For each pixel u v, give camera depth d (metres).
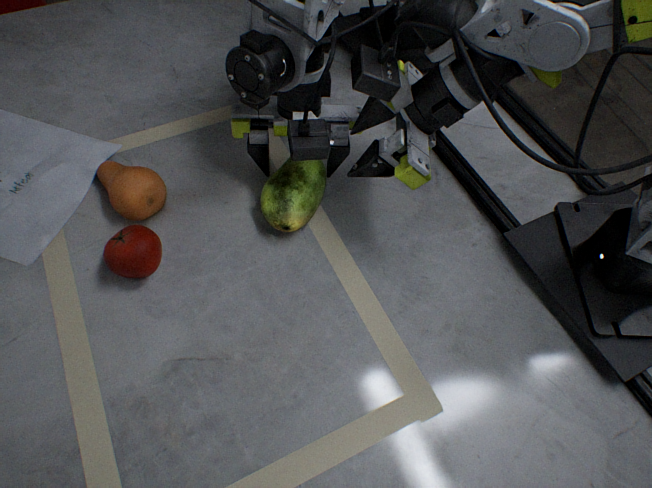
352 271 0.583
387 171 0.504
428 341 0.538
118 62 0.780
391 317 0.552
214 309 0.548
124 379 0.501
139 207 0.570
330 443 0.474
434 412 0.495
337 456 0.468
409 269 0.588
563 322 0.557
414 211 0.637
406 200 0.647
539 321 0.557
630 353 0.512
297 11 0.445
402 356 0.527
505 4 0.363
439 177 0.672
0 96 0.725
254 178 0.657
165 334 0.530
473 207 0.645
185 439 0.471
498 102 0.758
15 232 0.593
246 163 0.672
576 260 0.563
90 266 0.572
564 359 0.533
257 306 0.553
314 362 0.519
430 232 0.620
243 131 0.572
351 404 0.496
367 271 0.584
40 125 0.693
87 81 0.751
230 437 0.474
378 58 0.450
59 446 0.464
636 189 1.866
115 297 0.552
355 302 0.560
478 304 0.566
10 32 0.810
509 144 0.713
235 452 0.467
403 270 0.587
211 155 0.677
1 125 0.691
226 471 0.457
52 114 0.709
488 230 0.625
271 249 0.596
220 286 0.565
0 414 0.477
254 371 0.511
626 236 0.516
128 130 0.697
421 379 0.513
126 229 0.544
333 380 0.509
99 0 0.872
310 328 0.540
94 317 0.537
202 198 0.635
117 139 0.686
